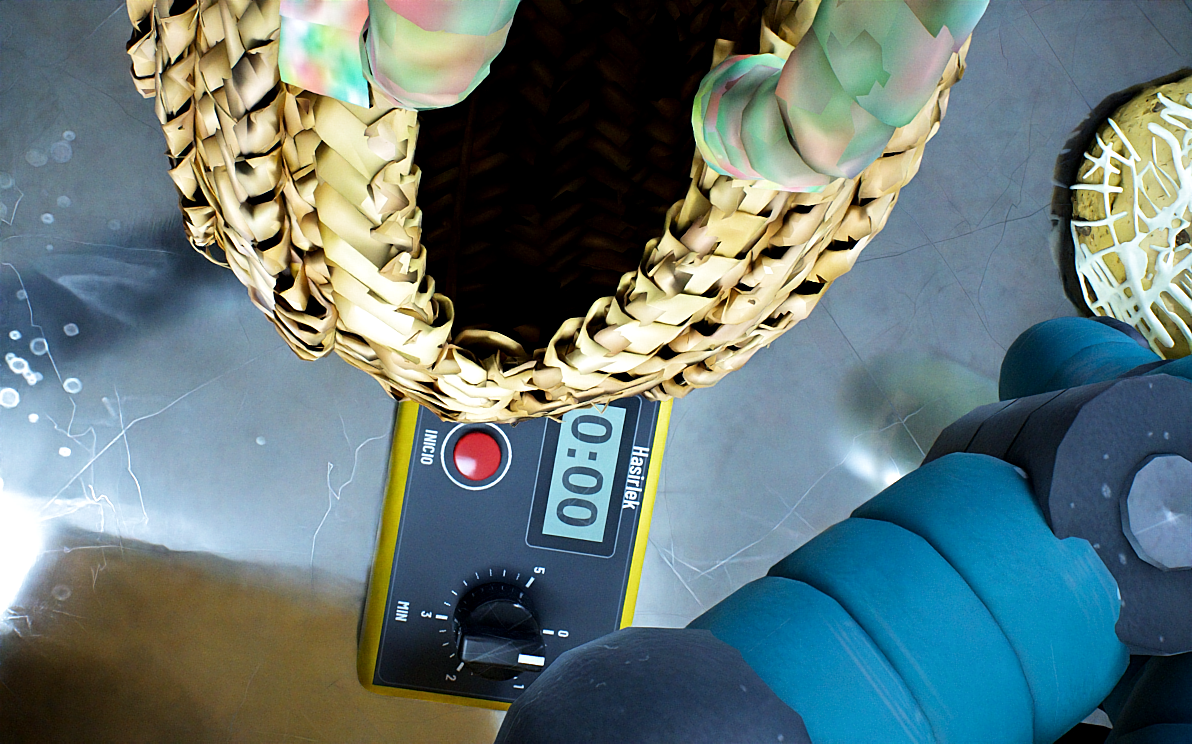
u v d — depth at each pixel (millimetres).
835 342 551
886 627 102
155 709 544
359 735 552
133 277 527
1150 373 121
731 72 264
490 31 209
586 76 515
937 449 121
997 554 104
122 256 526
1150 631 106
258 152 308
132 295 528
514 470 521
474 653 499
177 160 346
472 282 474
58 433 531
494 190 500
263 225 320
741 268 316
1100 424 107
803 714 99
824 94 214
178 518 537
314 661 547
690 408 549
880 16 201
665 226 302
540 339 448
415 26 209
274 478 539
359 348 355
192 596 541
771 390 551
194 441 535
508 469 521
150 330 529
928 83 211
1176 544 107
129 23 518
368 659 525
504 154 508
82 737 543
